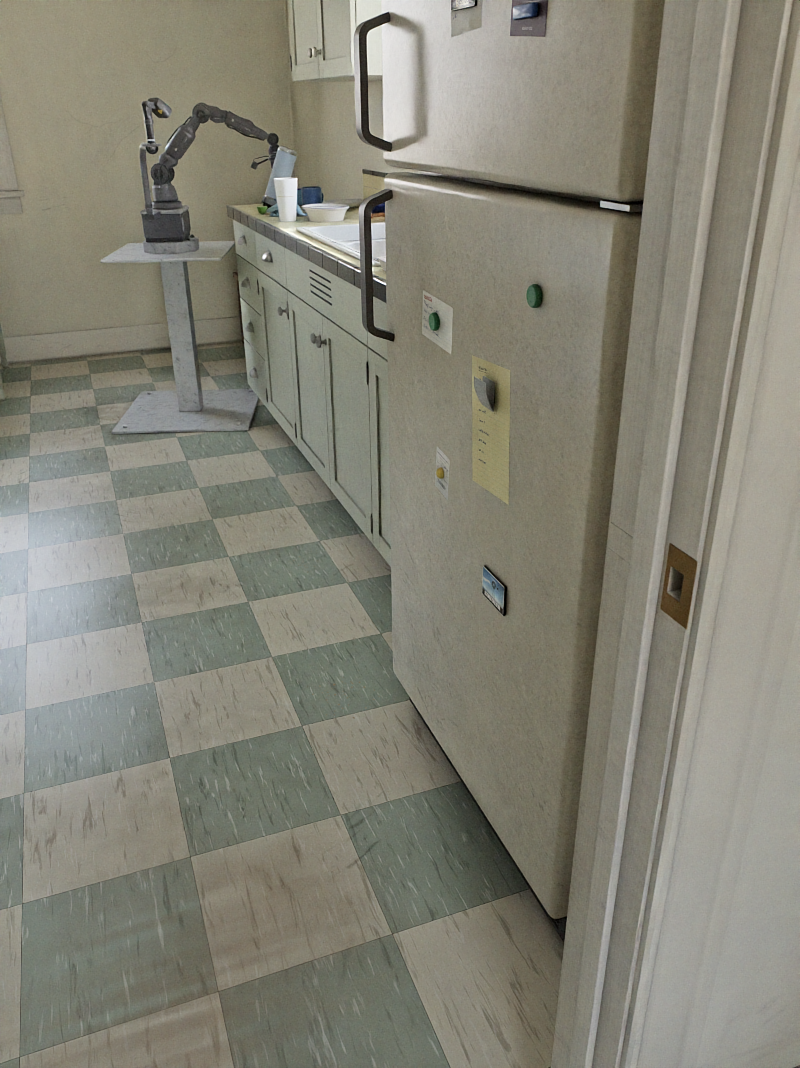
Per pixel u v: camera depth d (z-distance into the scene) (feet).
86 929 5.028
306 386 10.256
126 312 16.718
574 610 3.810
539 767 4.427
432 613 5.572
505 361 4.032
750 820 2.747
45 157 15.186
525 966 4.776
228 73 15.649
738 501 2.191
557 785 4.264
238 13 15.317
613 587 2.679
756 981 3.332
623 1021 3.107
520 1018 4.505
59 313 16.305
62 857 5.514
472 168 4.020
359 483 8.834
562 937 4.837
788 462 2.179
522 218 3.667
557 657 4.037
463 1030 4.450
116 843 5.614
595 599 3.745
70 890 5.280
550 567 3.953
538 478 3.919
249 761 6.302
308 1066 4.293
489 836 5.628
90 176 15.551
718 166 1.964
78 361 16.406
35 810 5.888
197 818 5.802
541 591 4.078
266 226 10.375
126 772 6.214
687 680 2.427
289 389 11.134
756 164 1.858
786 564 2.320
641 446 2.419
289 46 15.702
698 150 1.965
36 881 5.345
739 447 2.106
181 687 7.118
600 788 2.972
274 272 10.714
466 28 3.849
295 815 5.816
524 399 3.919
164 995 4.647
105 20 14.672
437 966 4.783
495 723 4.883
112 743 6.500
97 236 15.993
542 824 4.510
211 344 17.458
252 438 12.464
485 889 5.248
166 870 5.410
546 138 3.390
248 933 4.989
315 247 8.626
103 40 14.779
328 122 14.326
